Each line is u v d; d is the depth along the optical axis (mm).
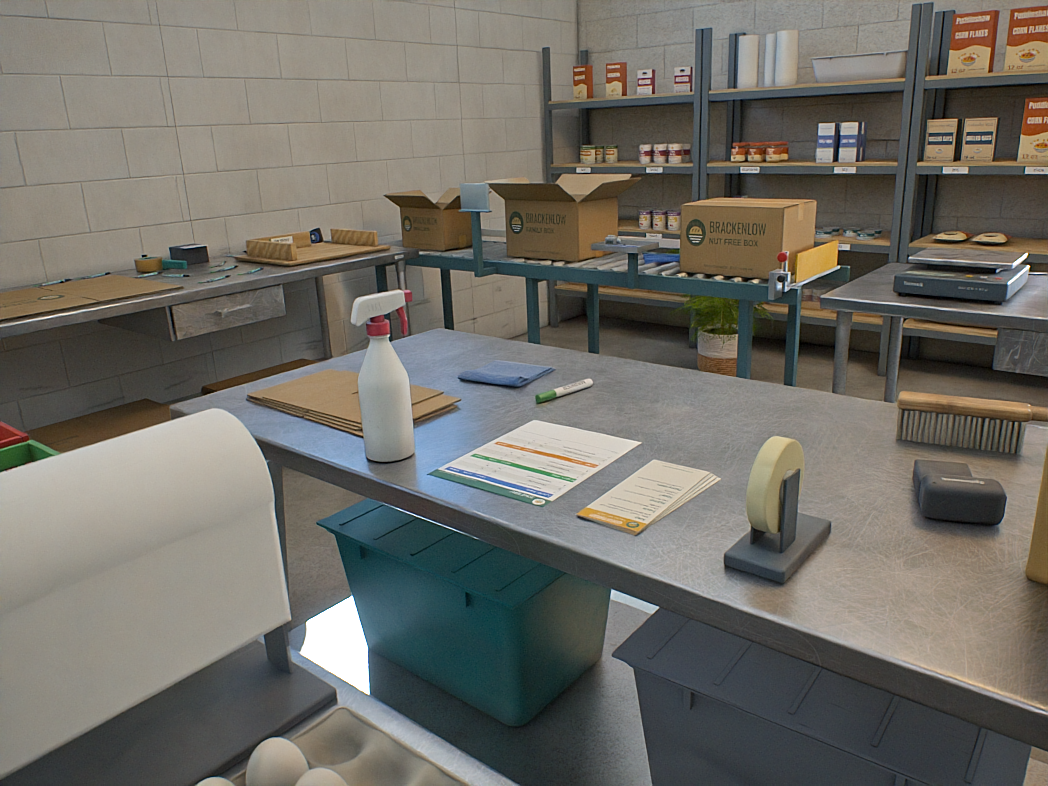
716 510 1076
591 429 1383
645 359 4878
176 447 573
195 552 569
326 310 4169
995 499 986
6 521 485
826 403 1462
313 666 726
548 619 1516
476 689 1577
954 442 1248
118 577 528
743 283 2879
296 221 4060
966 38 3836
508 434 1375
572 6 5441
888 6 4298
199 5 3499
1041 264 4166
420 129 4588
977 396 4006
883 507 1064
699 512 1072
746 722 1148
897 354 3147
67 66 3140
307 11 3910
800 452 940
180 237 3609
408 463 1272
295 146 3984
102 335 3416
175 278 3139
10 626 480
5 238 3074
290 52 3877
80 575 508
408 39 4415
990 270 2484
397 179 4519
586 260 3485
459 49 4716
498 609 1434
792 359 3330
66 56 3131
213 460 581
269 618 628
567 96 5558
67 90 3154
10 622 480
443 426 1427
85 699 524
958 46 3870
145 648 551
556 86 5450
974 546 958
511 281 5424
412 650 1681
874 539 984
